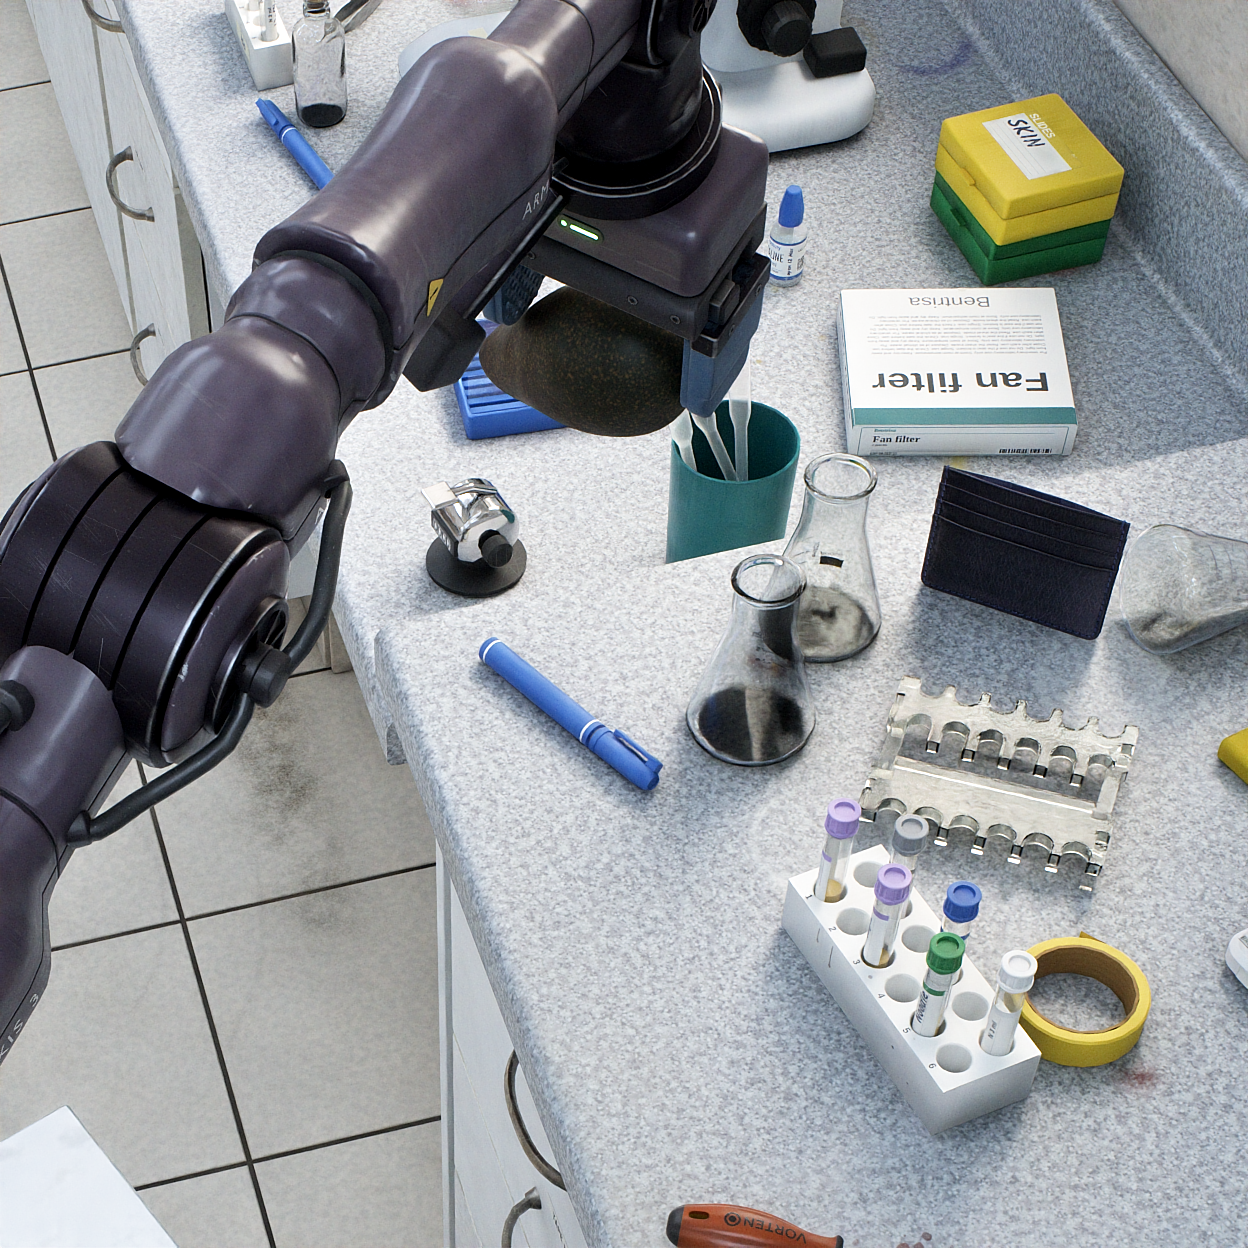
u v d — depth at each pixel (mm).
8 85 3267
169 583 609
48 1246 1042
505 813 1229
